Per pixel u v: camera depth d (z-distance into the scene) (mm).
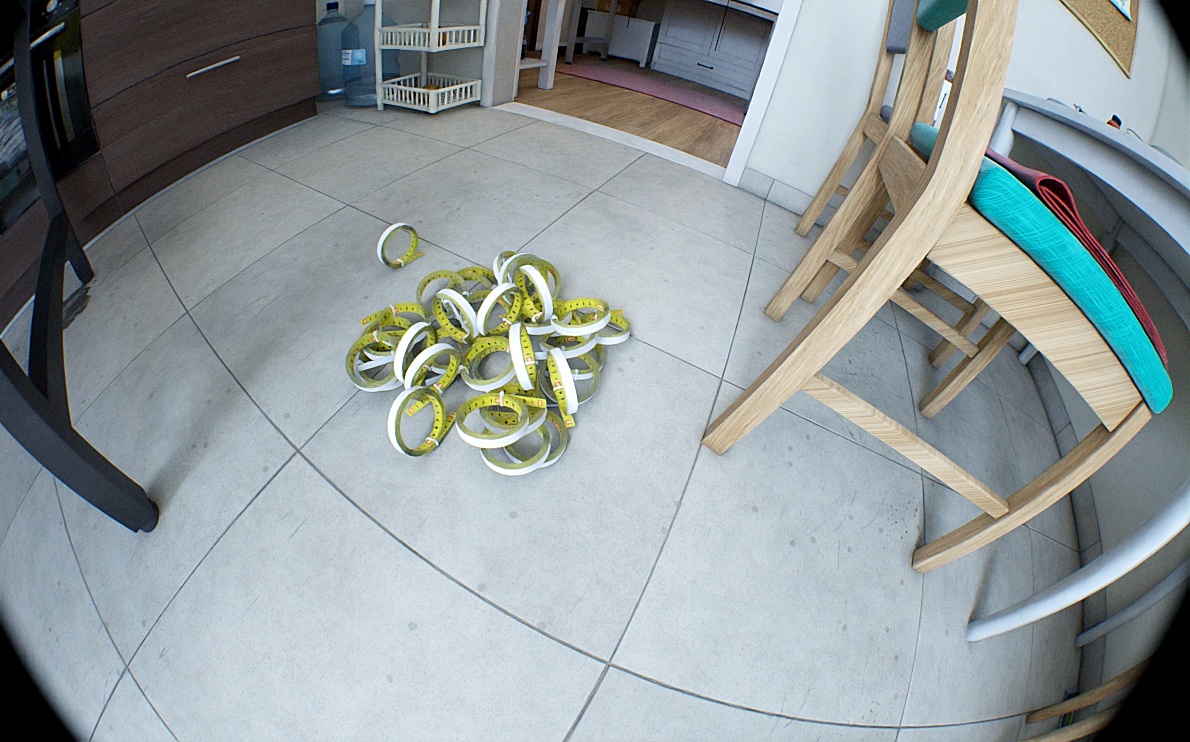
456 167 1013
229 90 812
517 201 917
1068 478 190
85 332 384
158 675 129
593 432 516
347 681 242
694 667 314
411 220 799
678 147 1445
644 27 2943
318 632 269
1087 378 162
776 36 886
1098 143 244
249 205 768
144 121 567
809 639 335
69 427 155
